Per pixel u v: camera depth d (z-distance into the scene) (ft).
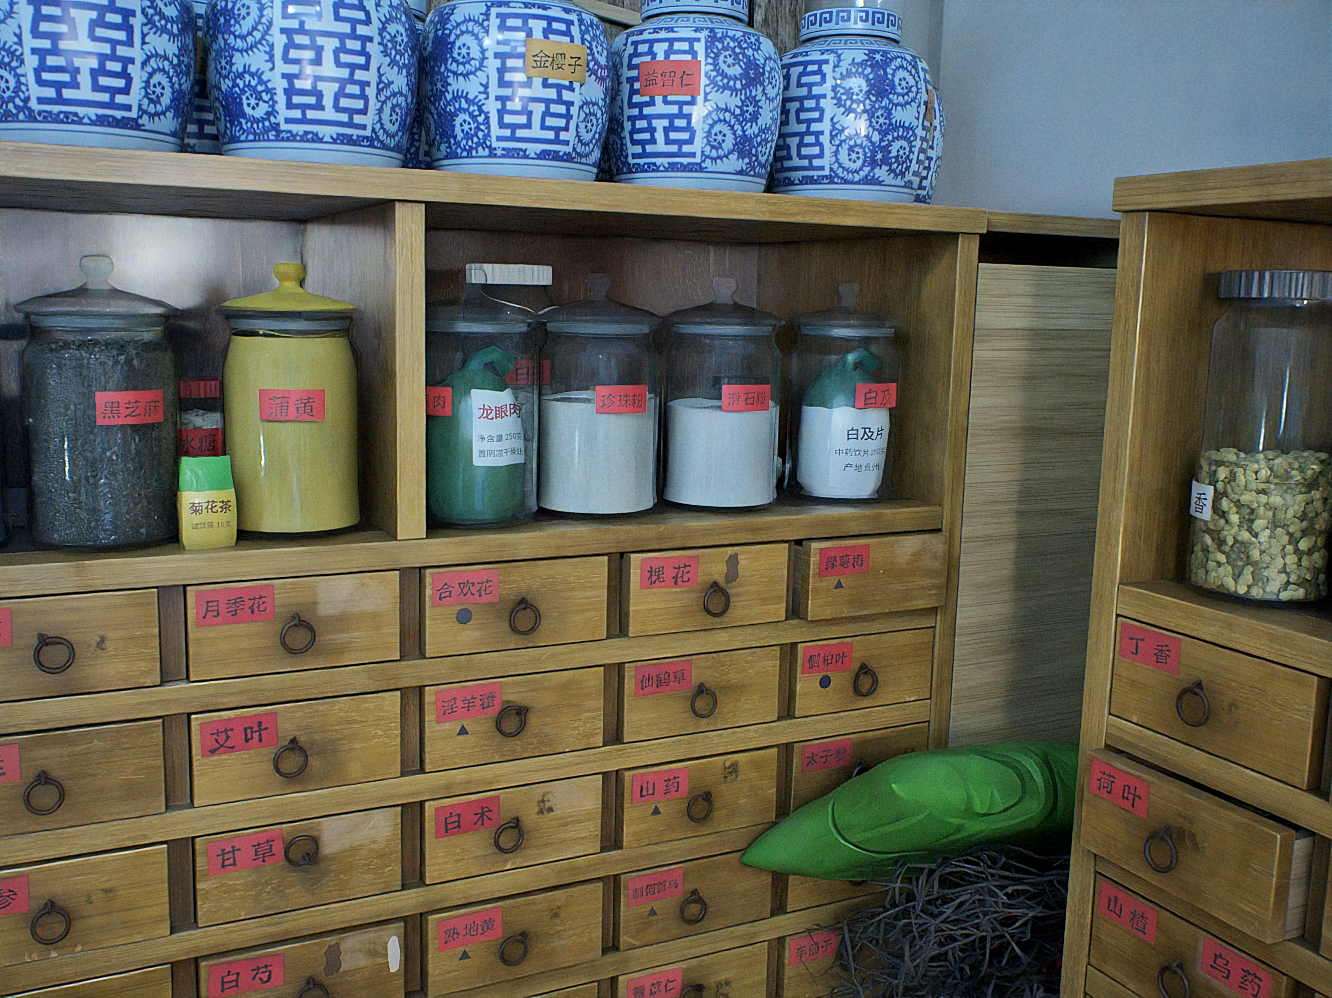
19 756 3.226
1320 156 4.137
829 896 4.503
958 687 4.634
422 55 3.722
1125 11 4.829
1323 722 2.819
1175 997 3.180
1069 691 4.891
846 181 4.206
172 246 4.457
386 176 3.415
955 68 5.710
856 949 4.200
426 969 3.832
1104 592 3.325
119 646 3.309
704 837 4.223
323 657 3.556
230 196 3.472
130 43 3.149
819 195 4.247
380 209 3.606
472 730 3.792
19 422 4.323
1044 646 4.797
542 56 3.597
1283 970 2.895
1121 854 3.223
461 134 3.671
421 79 3.757
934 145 4.830
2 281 4.238
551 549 3.819
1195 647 3.075
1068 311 4.604
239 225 4.546
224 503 3.432
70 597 3.238
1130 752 3.273
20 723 3.228
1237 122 4.411
